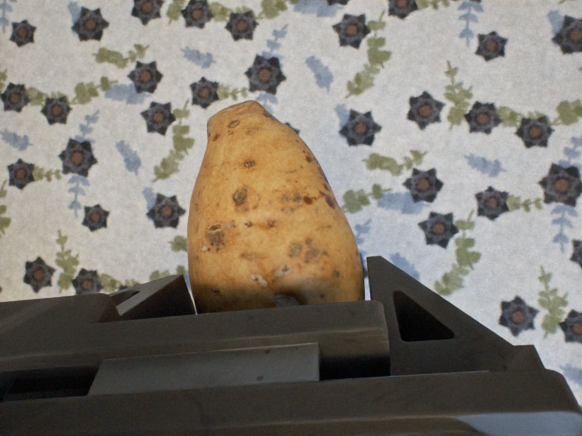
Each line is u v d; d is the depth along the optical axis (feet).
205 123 0.986
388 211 0.940
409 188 0.937
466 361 0.352
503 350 0.354
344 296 0.443
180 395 0.265
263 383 0.273
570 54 0.911
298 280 0.428
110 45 1.013
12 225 1.026
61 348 0.310
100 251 1.003
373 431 0.241
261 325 0.298
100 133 1.010
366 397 0.246
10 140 1.032
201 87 0.989
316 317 0.296
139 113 1.002
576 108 0.907
